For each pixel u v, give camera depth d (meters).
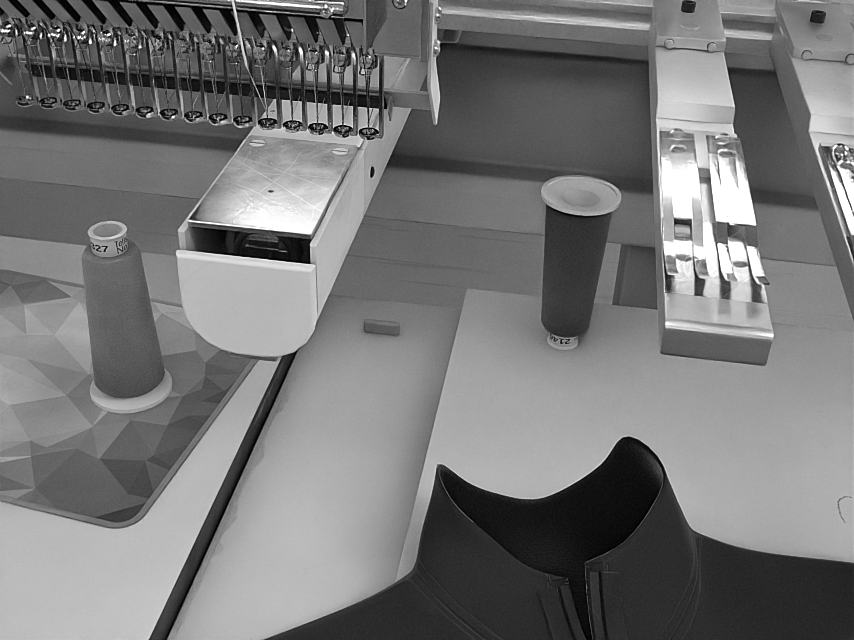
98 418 0.706
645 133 0.790
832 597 0.581
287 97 0.466
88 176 0.864
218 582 0.618
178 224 2.183
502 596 0.580
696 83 0.520
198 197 0.859
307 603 0.607
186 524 0.630
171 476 0.662
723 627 0.571
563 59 0.770
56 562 0.602
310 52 0.428
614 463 0.624
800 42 0.556
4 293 0.828
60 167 0.864
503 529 0.622
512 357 0.781
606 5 0.624
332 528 0.657
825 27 0.578
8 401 0.718
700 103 0.499
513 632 0.564
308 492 0.683
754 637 0.566
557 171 0.815
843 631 0.566
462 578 0.582
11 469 0.663
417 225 2.094
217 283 0.452
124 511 0.636
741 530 0.640
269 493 0.681
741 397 0.749
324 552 0.640
